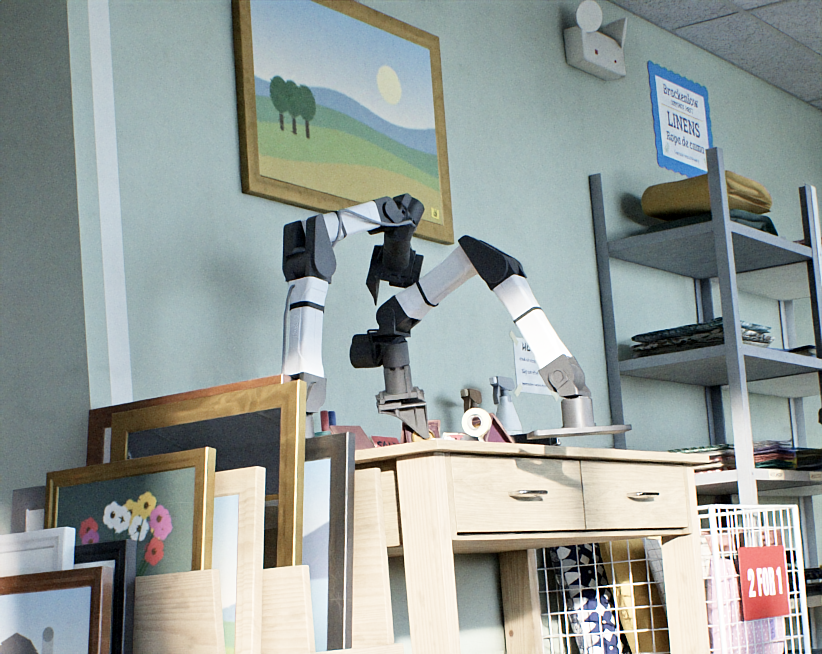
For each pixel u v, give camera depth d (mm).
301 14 4060
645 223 5491
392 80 4349
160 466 2907
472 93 4701
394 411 3606
